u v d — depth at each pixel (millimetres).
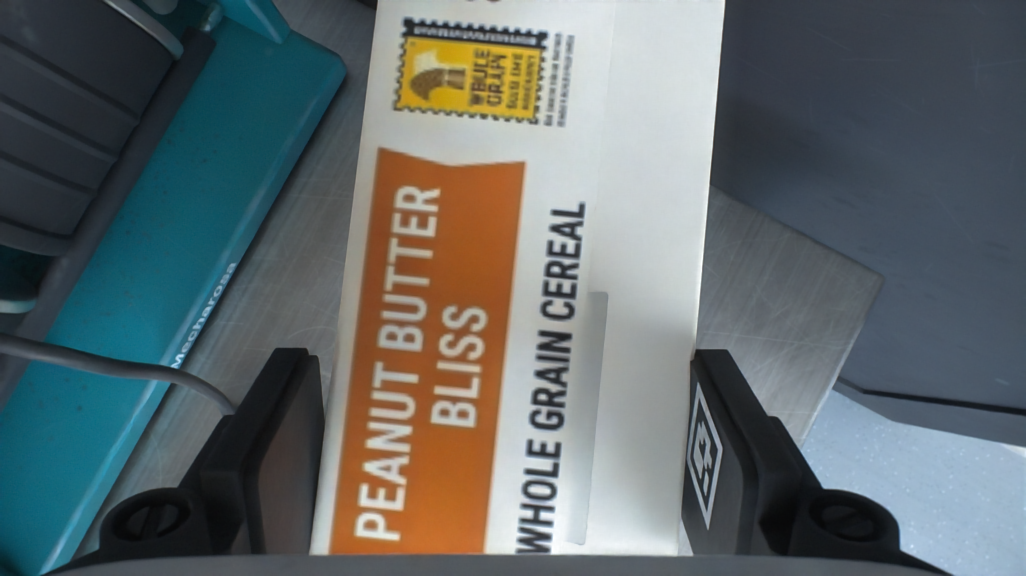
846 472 1315
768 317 440
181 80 395
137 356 411
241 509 105
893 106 392
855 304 440
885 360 936
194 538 94
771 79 429
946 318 668
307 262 444
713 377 129
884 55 355
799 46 384
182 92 397
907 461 1316
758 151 533
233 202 417
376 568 69
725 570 69
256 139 420
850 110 417
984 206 443
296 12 457
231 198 417
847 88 398
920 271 593
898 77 366
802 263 443
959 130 382
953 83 349
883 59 358
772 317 440
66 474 406
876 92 388
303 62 423
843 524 100
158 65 357
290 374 129
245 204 417
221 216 417
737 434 114
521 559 70
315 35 456
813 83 410
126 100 347
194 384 374
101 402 409
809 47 380
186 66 394
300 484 128
